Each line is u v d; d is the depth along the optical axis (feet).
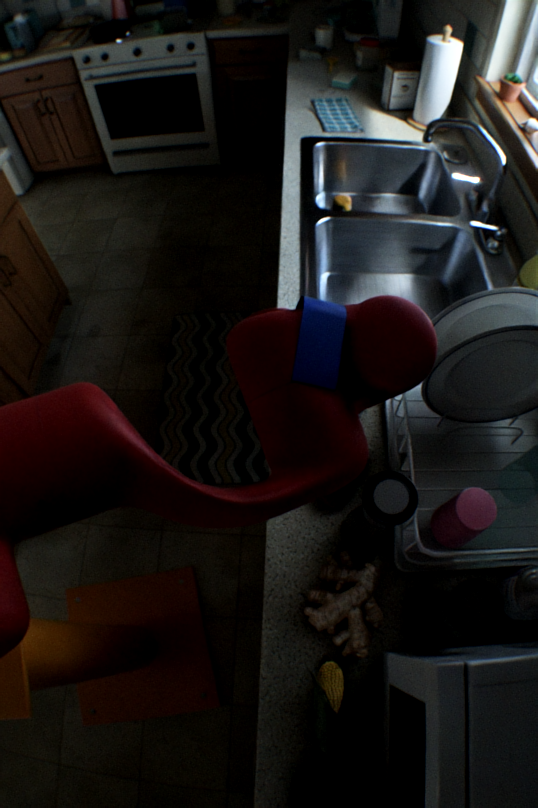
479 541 2.255
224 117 7.794
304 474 0.947
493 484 2.404
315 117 4.407
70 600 4.889
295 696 1.946
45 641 2.424
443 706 1.149
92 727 4.215
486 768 1.040
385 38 5.539
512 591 1.951
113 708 4.295
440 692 1.170
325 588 2.198
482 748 1.071
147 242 7.817
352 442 0.983
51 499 0.756
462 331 2.250
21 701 1.854
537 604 1.890
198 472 5.676
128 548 5.237
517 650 1.443
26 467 0.729
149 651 4.340
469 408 2.304
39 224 8.355
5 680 1.901
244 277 7.265
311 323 0.992
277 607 2.161
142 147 8.195
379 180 4.457
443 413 2.440
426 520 2.329
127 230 8.026
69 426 0.773
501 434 2.466
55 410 0.785
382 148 4.125
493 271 3.199
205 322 6.824
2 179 4.719
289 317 0.998
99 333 6.839
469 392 2.334
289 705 1.926
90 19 6.932
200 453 5.800
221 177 8.718
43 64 6.616
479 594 1.553
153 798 3.842
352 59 5.313
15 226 5.183
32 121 7.623
